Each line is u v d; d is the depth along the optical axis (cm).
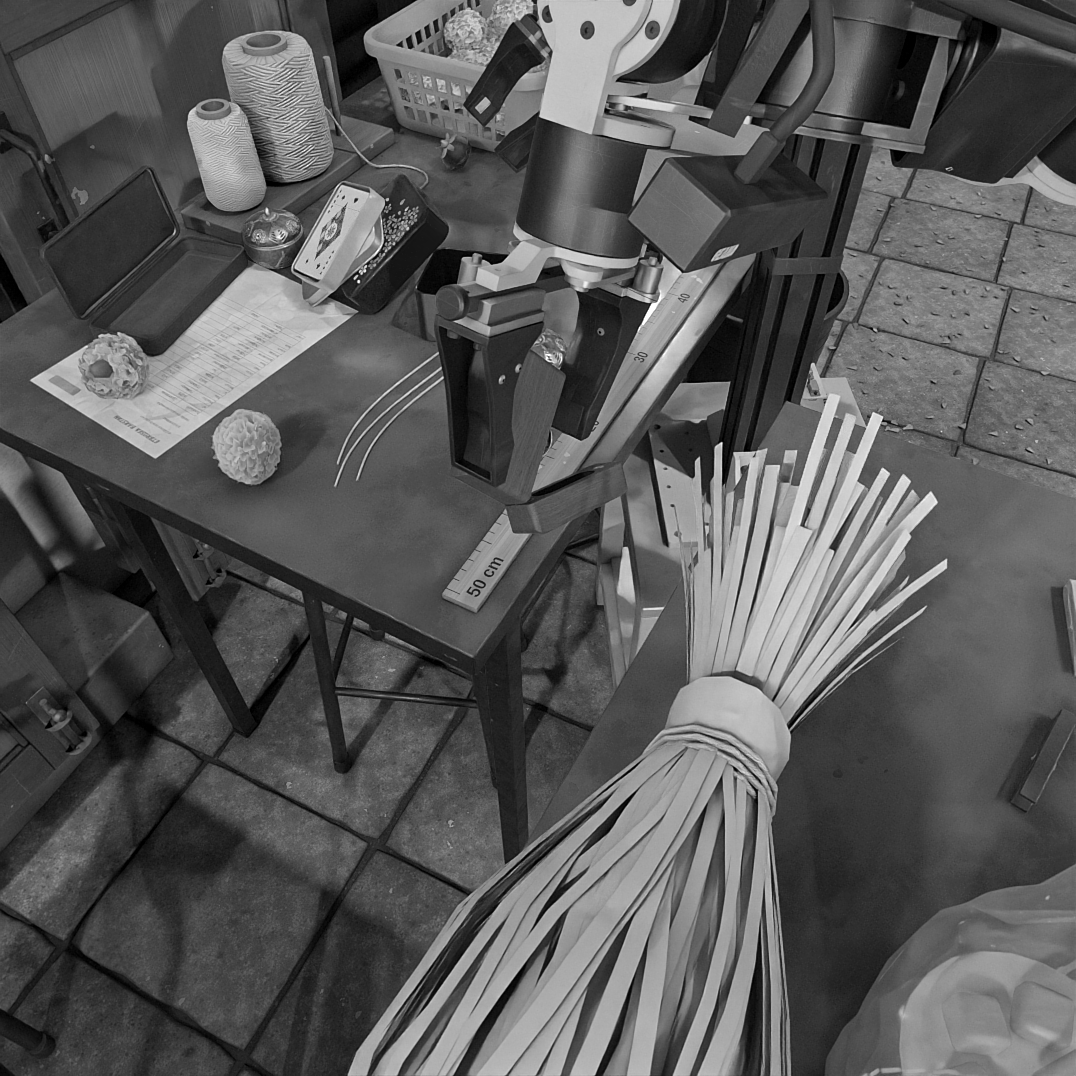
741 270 87.5
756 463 41.2
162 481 69.9
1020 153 37.1
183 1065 109.9
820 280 83.8
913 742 54.8
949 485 68.7
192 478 70.1
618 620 135.2
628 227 36.6
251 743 137.9
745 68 33.8
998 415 183.6
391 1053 29.1
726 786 36.6
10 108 85.4
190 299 83.7
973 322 203.8
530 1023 26.7
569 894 30.6
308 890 123.4
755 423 97.3
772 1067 30.2
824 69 29.9
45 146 90.5
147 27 97.6
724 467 104.0
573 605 154.0
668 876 31.7
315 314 83.6
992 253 221.5
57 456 72.2
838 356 196.4
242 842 127.8
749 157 31.8
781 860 50.3
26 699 110.5
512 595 62.4
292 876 124.6
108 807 131.4
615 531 136.6
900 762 54.0
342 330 82.1
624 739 55.2
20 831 129.2
